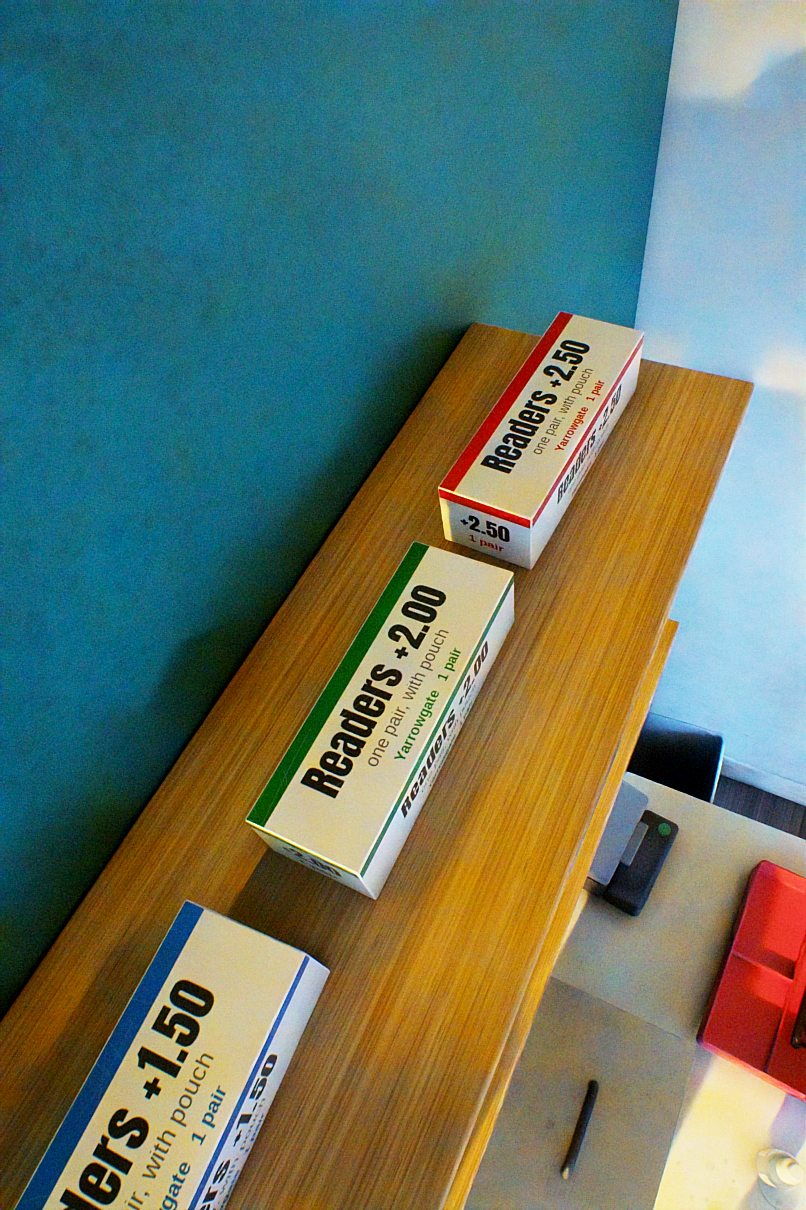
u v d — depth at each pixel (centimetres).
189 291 30.1
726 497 128.8
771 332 102.1
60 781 32.4
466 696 37.6
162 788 38.6
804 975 98.0
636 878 101.4
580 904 105.8
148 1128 26.9
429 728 34.1
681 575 42.6
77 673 31.3
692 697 184.4
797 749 182.6
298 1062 31.6
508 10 46.1
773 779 197.6
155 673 35.9
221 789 38.3
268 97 30.6
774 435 114.8
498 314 60.7
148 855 36.8
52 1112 31.4
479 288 55.7
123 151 25.4
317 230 36.2
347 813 32.3
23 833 31.4
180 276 29.4
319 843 31.8
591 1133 77.6
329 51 32.9
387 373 47.1
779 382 107.4
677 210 94.7
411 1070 31.0
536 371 45.8
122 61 24.3
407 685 35.3
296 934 34.3
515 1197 75.4
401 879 35.1
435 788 37.3
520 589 43.0
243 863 36.2
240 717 40.3
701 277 100.2
